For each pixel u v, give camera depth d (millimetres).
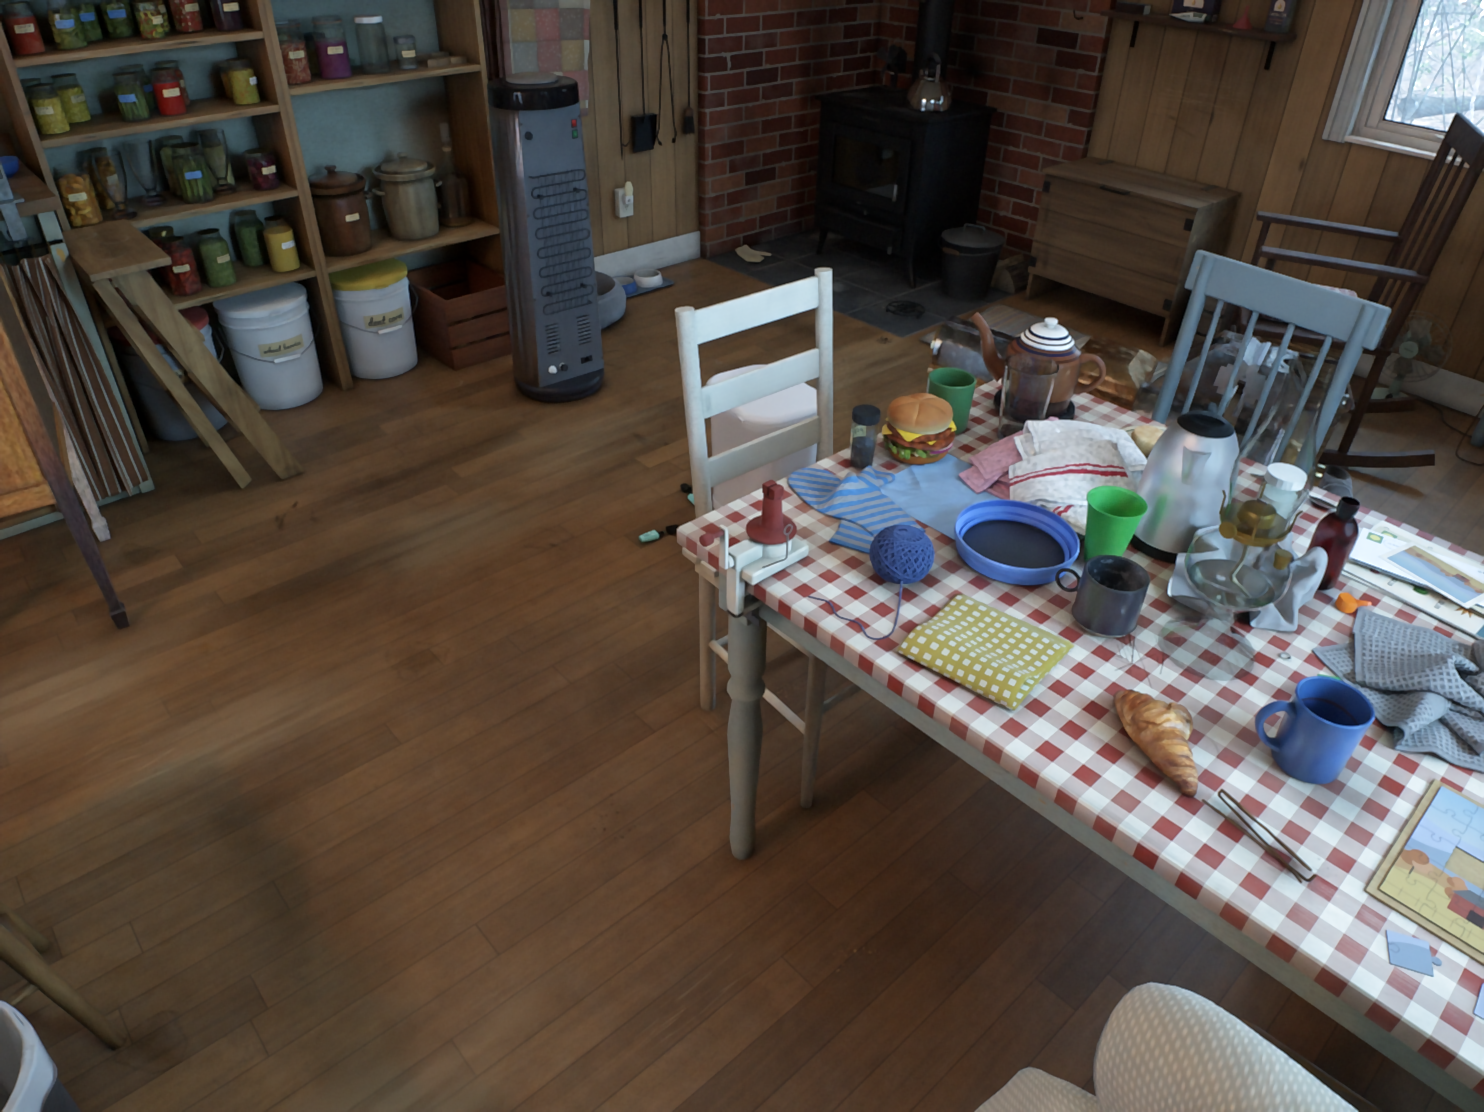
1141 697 1119
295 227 3209
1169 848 999
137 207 2903
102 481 2763
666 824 1940
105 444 2736
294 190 3056
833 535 1453
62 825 1889
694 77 4235
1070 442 1537
